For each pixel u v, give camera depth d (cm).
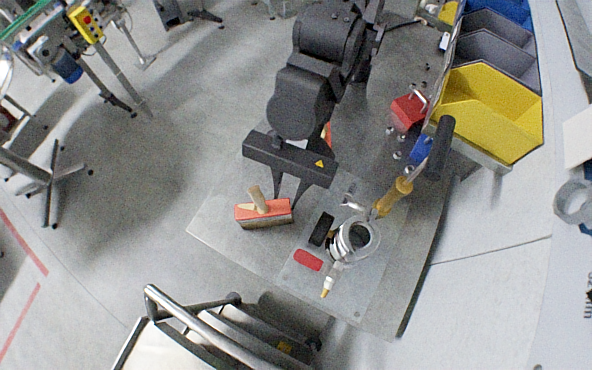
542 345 15.9
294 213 52.4
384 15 79.9
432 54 72.8
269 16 214.7
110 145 160.1
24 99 180.5
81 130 165.3
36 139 162.4
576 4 25.7
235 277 131.2
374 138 59.6
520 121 36.0
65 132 164.7
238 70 186.2
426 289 46.7
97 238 135.2
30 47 88.9
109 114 170.7
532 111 33.1
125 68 189.9
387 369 42.5
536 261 22.7
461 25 46.9
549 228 22.7
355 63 28.0
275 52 194.4
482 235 36.6
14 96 182.8
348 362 64.6
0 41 75.4
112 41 206.4
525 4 46.2
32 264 125.4
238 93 177.2
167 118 168.7
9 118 135.6
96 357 108.9
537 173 28.6
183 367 43.5
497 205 35.9
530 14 42.7
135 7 229.8
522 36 40.8
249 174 55.4
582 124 18.3
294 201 46.2
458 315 32.2
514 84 32.8
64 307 117.6
